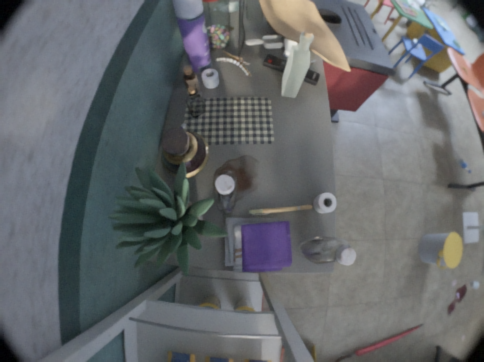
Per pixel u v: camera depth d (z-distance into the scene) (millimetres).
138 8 258
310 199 437
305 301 1105
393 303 1090
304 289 1122
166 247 273
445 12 2123
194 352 324
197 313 343
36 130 138
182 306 347
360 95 985
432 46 1087
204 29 379
